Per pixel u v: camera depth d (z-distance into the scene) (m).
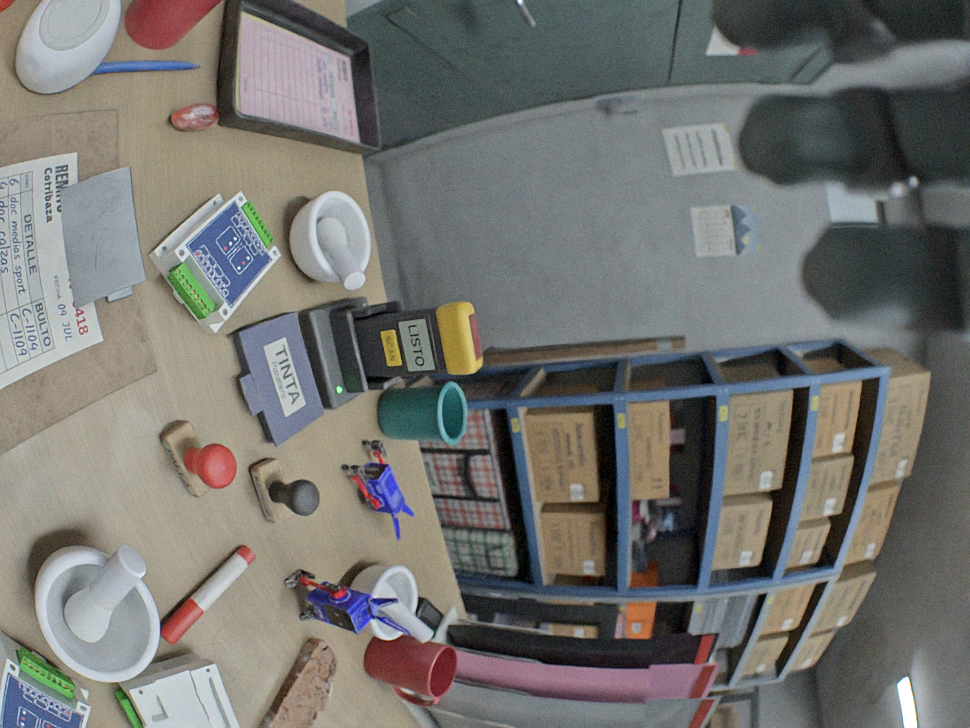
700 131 1.412
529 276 1.860
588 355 1.737
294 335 0.388
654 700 0.378
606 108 1.530
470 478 1.725
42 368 0.159
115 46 0.172
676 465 1.827
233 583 0.287
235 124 0.310
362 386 0.435
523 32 0.860
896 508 1.323
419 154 1.883
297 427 0.381
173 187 0.267
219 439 0.308
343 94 0.476
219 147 0.310
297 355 0.390
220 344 0.320
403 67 0.976
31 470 0.140
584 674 0.456
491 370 2.006
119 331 0.223
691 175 1.485
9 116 0.099
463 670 0.511
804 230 1.345
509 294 1.915
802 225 1.343
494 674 0.492
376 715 0.407
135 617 0.169
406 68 0.986
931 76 0.488
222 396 0.317
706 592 1.432
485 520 1.765
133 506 0.217
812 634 1.330
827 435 1.166
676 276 1.626
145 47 0.201
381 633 0.391
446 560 0.653
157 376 0.257
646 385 1.574
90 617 0.126
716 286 1.570
